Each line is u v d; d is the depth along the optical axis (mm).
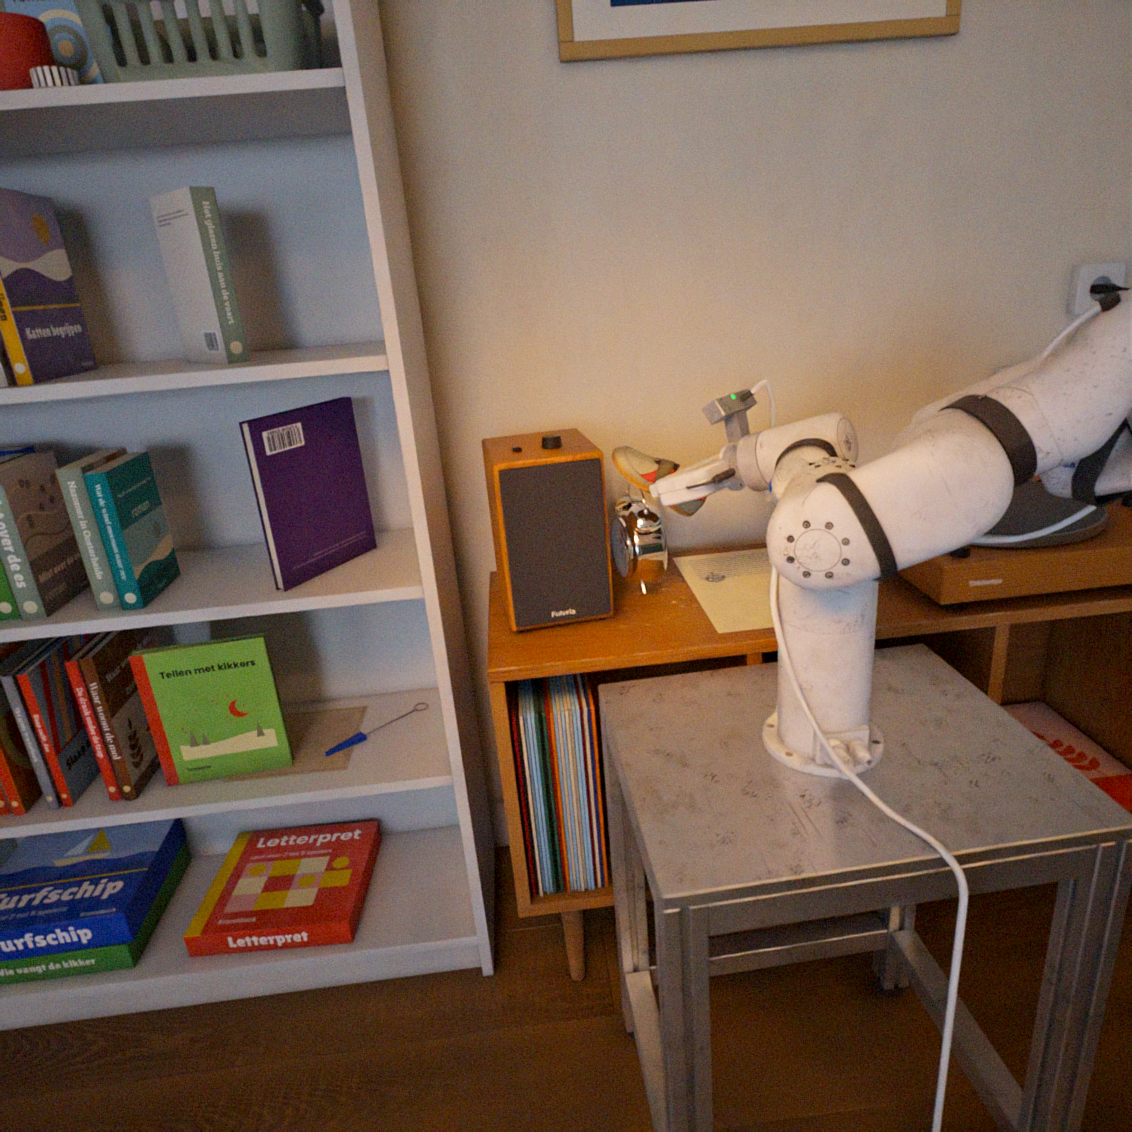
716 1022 1186
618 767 892
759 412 1343
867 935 1152
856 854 688
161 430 1232
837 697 776
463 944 1271
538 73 1144
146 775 1207
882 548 630
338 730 1310
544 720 1063
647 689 982
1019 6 1170
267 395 1228
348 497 1168
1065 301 1325
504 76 1142
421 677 1416
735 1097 1078
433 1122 1078
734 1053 1138
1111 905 725
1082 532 1049
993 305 1317
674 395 1320
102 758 1148
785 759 812
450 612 1207
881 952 1197
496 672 1008
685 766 827
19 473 1033
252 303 1181
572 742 1083
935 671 968
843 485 634
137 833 1410
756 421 1348
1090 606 1052
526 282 1240
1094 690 1371
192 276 1011
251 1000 1289
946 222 1265
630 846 1052
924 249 1276
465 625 1428
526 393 1298
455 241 1210
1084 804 724
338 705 1390
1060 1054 787
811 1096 1071
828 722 787
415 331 1128
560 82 1151
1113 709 1330
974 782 766
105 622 1042
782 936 1159
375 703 1386
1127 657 1286
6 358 960
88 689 1107
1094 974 759
